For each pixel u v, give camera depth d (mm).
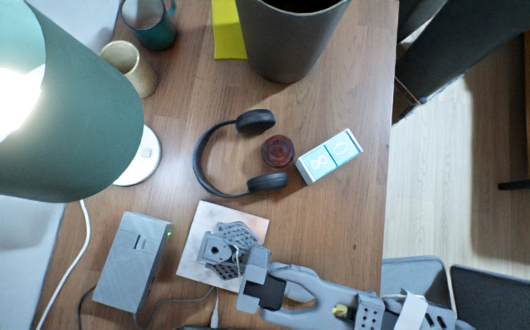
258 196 593
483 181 1371
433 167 1378
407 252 1301
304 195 595
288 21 358
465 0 810
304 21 356
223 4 674
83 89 298
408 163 1379
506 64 1491
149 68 584
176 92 631
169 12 643
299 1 565
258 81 640
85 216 572
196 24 663
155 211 582
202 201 578
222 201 589
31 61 416
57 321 540
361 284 565
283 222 584
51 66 258
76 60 295
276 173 532
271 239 577
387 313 314
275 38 417
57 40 275
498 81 1471
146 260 522
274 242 576
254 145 613
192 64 644
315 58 542
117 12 683
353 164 610
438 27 938
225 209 576
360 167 609
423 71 1111
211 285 558
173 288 555
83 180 352
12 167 266
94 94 314
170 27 617
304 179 599
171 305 550
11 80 301
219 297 554
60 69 268
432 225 1326
